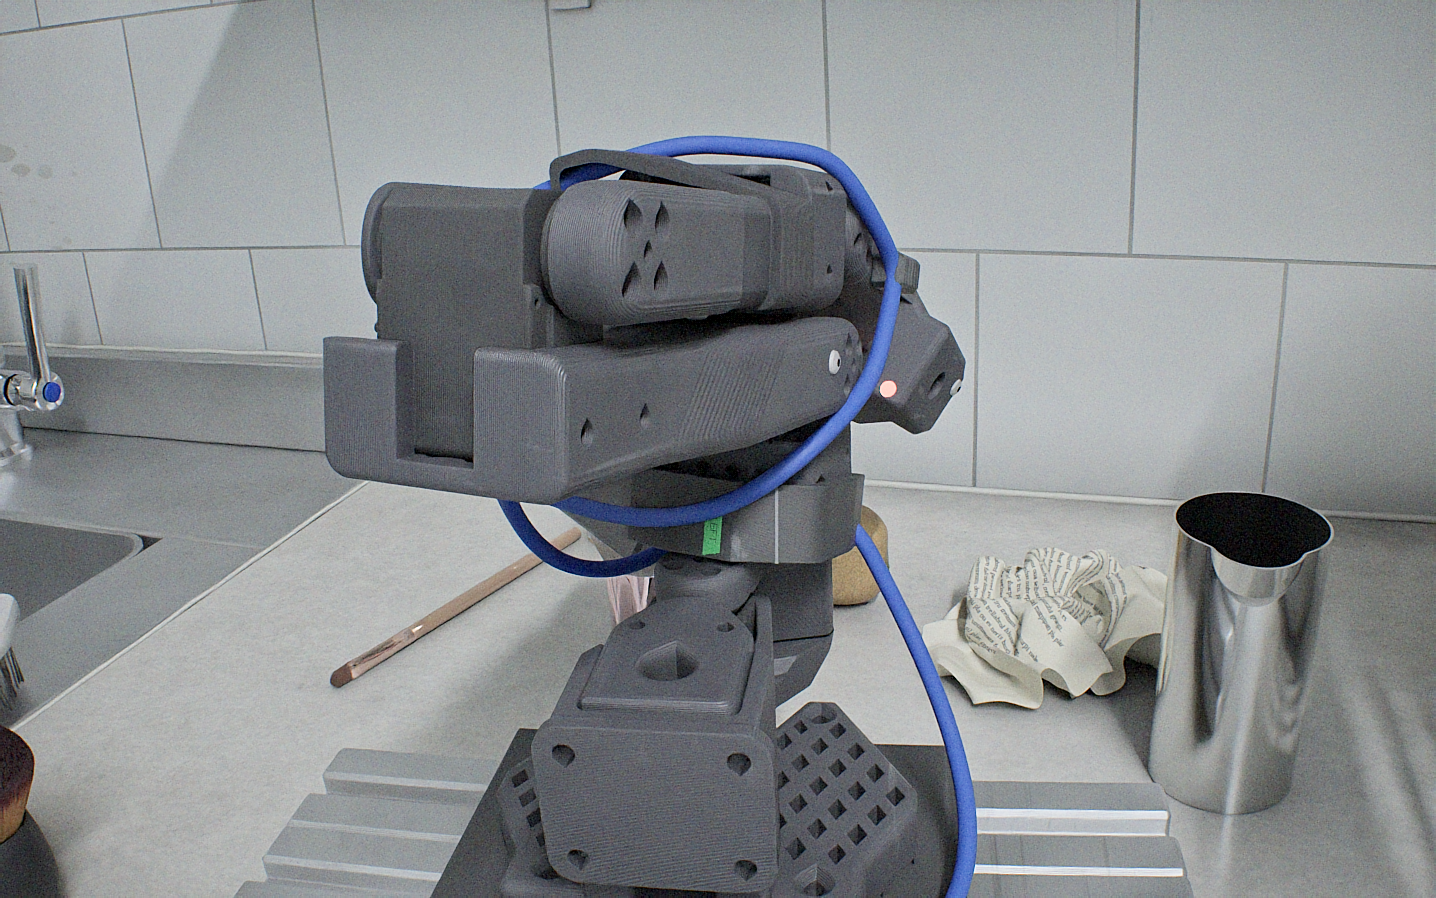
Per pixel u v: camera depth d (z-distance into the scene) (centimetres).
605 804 24.5
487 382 18.7
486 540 60.4
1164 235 55.5
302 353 73.2
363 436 19.9
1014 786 33.1
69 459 75.2
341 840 32.2
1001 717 43.3
